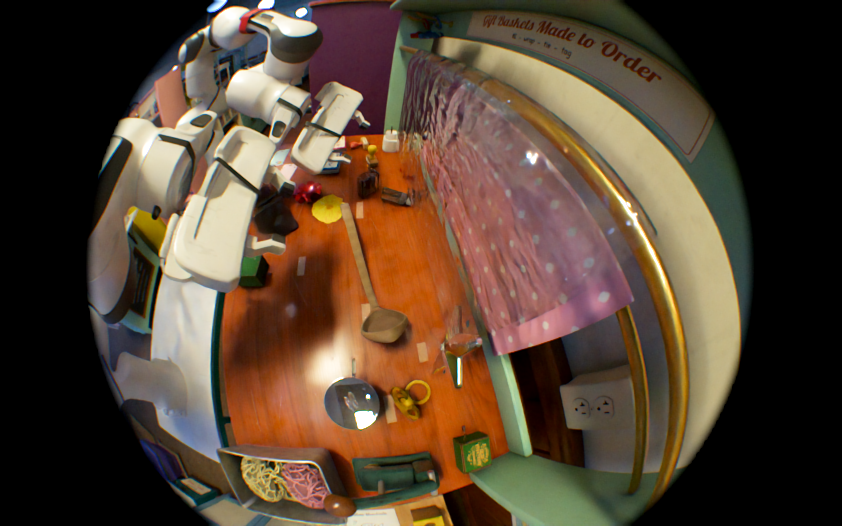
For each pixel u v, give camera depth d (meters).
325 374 0.299
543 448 0.268
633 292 0.165
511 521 0.264
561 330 0.149
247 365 0.266
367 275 0.388
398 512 0.367
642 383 0.076
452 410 0.306
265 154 0.184
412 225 0.482
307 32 0.144
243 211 0.149
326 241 0.422
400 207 0.504
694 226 0.070
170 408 0.132
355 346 0.334
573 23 0.055
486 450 0.242
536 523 0.064
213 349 0.325
